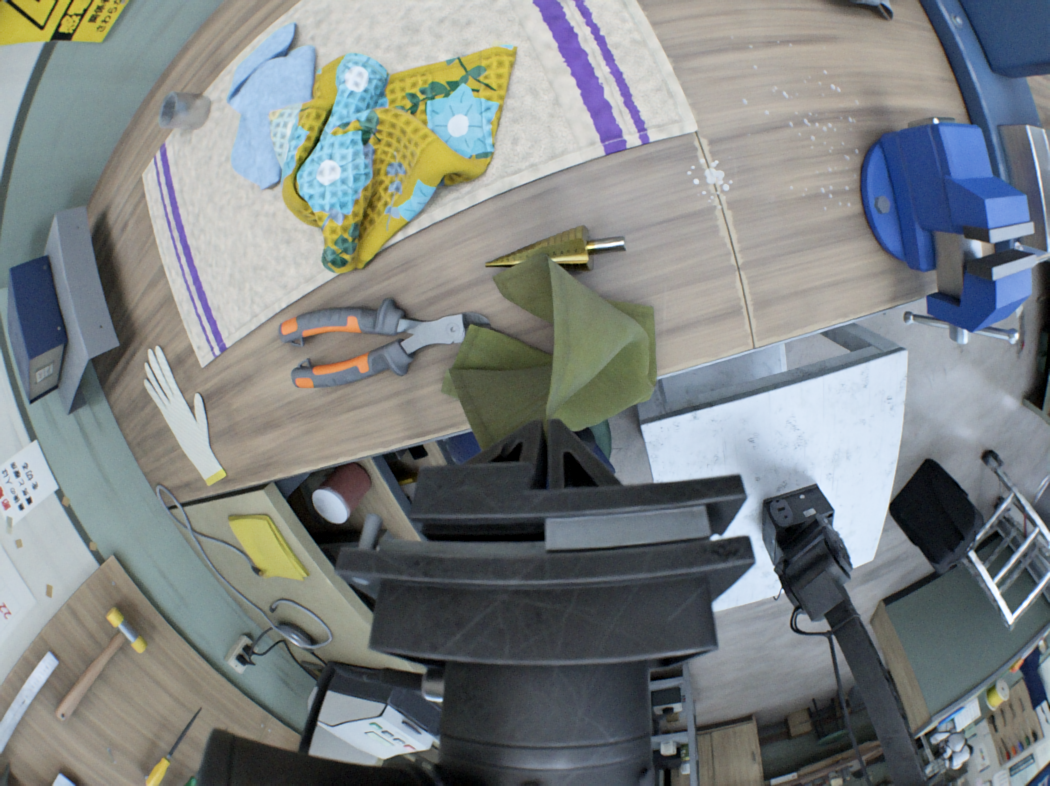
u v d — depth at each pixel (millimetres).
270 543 463
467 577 82
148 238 310
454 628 77
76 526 339
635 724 67
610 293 273
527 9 189
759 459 480
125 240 317
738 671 1807
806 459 467
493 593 83
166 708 339
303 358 337
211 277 314
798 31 157
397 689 550
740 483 88
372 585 92
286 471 405
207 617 557
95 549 365
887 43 130
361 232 270
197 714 376
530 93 219
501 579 81
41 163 141
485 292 287
